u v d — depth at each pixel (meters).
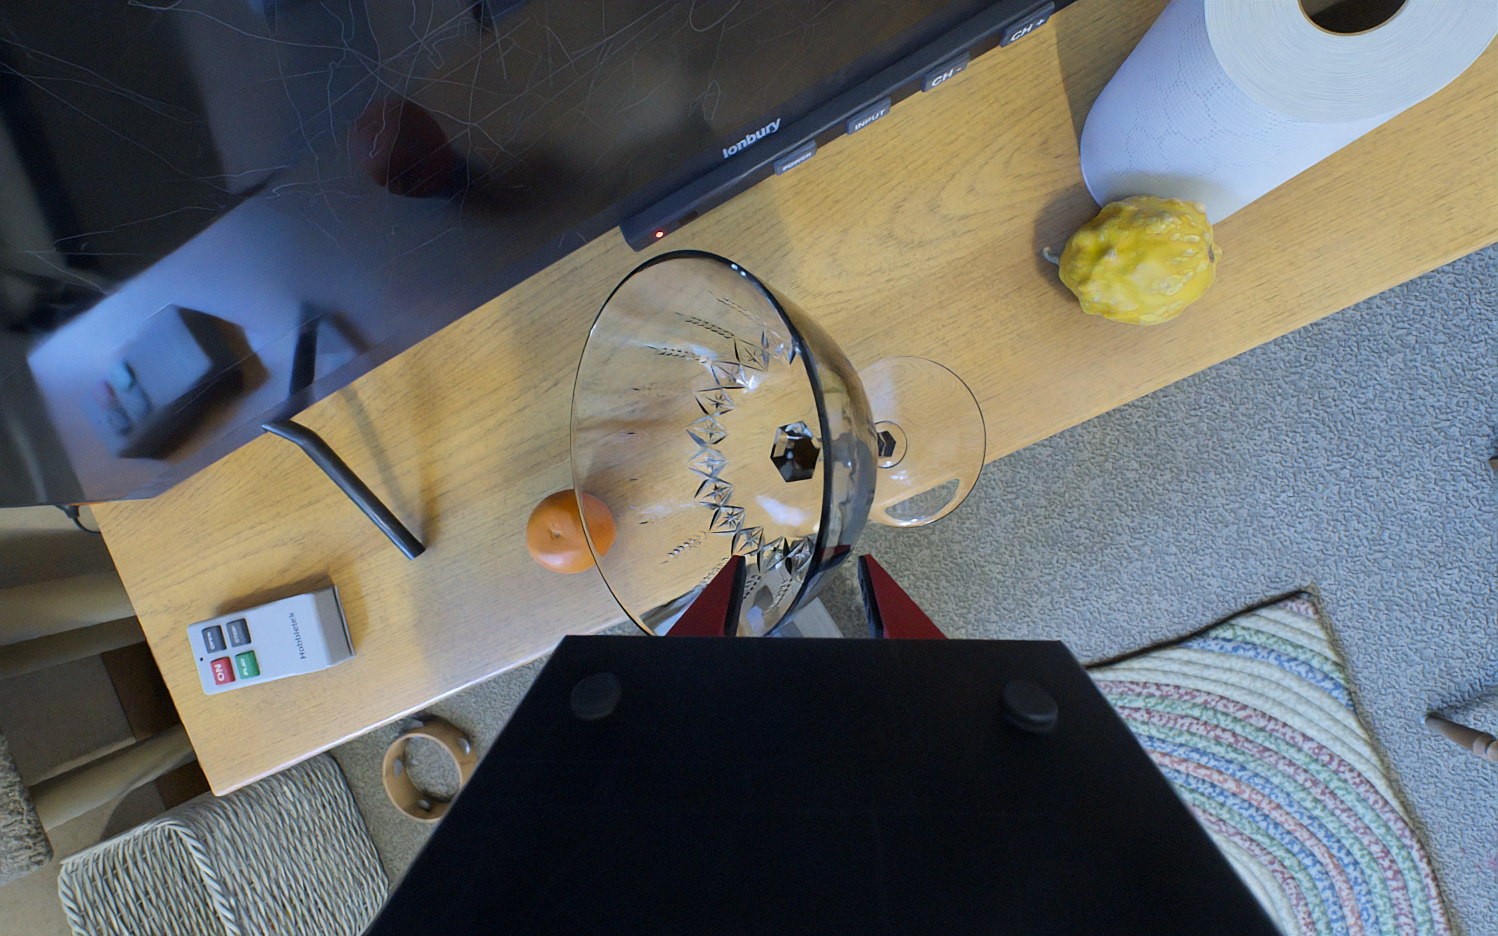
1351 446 0.756
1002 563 0.842
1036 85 0.294
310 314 0.232
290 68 0.139
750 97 0.224
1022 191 0.298
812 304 0.320
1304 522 0.771
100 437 0.249
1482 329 0.723
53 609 0.743
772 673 0.063
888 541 0.870
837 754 0.052
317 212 0.184
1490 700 0.746
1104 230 0.244
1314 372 0.758
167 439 0.274
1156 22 0.233
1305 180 0.276
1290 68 0.192
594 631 0.358
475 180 0.201
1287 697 0.777
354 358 0.280
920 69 0.246
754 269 0.325
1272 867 0.795
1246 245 0.282
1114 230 0.240
